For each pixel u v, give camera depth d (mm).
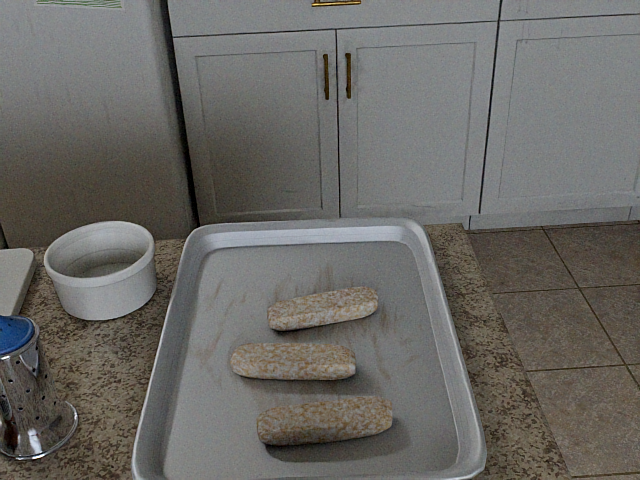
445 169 2159
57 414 476
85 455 469
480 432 449
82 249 630
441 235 680
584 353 1863
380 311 581
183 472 451
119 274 565
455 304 591
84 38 1720
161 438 475
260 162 2111
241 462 457
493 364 529
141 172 1923
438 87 2015
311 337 557
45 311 601
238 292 610
